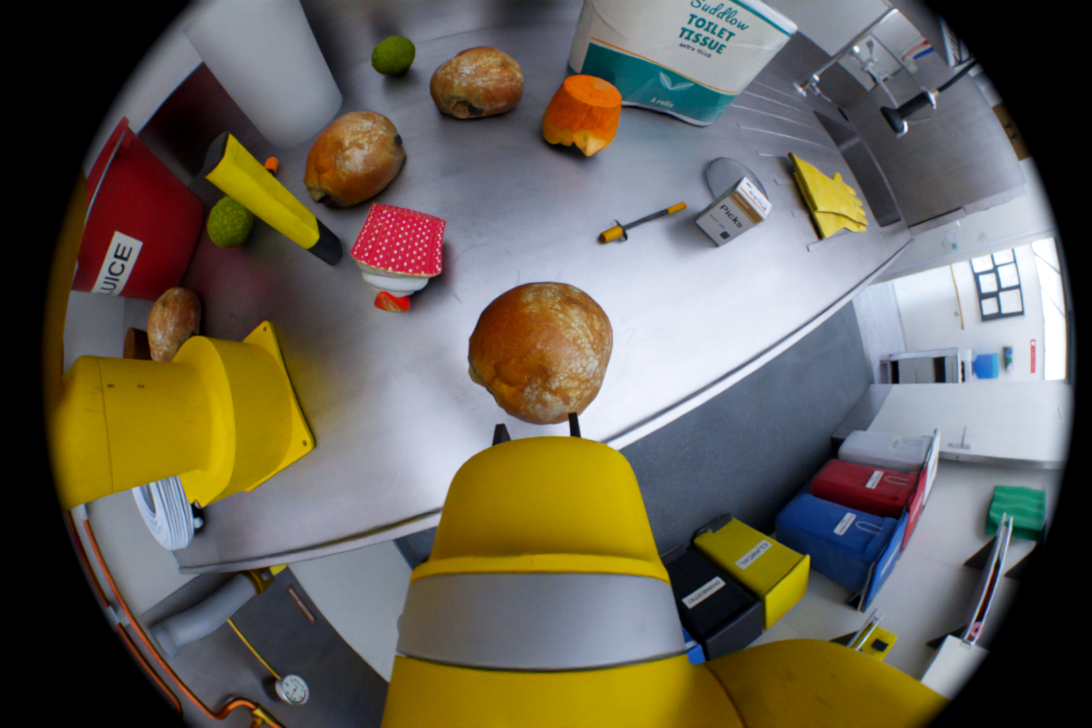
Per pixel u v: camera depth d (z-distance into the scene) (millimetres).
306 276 195
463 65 168
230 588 177
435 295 216
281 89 109
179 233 120
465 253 221
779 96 340
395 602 689
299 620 311
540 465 87
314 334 196
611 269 241
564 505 74
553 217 234
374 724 230
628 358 239
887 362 1550
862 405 1443
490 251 224
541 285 187
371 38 170
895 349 1764
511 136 232
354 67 201
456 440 213
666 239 252
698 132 273
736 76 175
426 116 218
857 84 302
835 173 322
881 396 1346
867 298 1643
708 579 884
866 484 775
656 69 191
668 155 261
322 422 194
